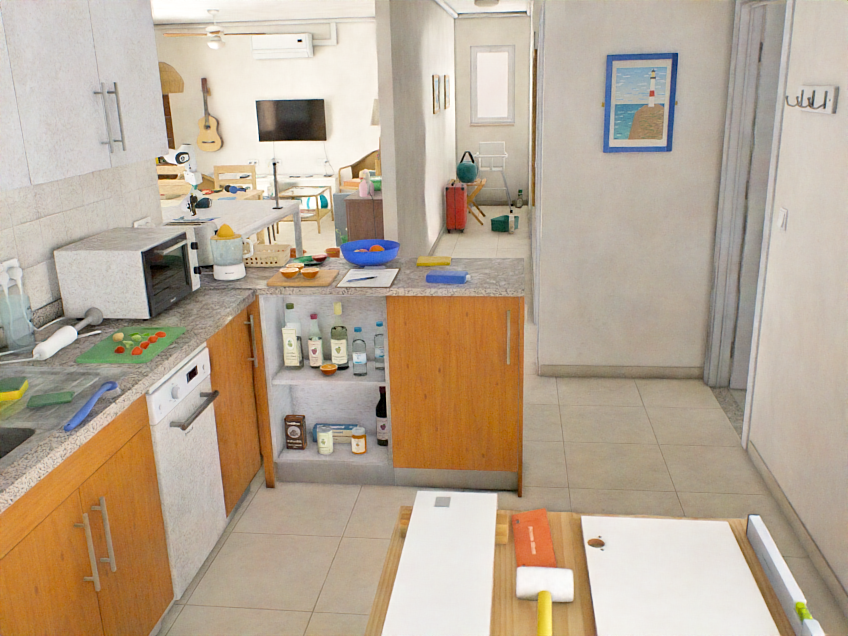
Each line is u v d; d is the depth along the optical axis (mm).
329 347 3523
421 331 3141
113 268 2701
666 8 3986
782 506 3151
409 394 3229
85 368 2310
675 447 3720
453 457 3291
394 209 5625
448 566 1416
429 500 1639
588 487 3381
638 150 4188
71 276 2728
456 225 8920
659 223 4309
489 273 3274
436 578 1383
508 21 10100
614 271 4417
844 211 2601
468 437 3256
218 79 10753
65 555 1918
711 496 3283
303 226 9649
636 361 4558
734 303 4271
